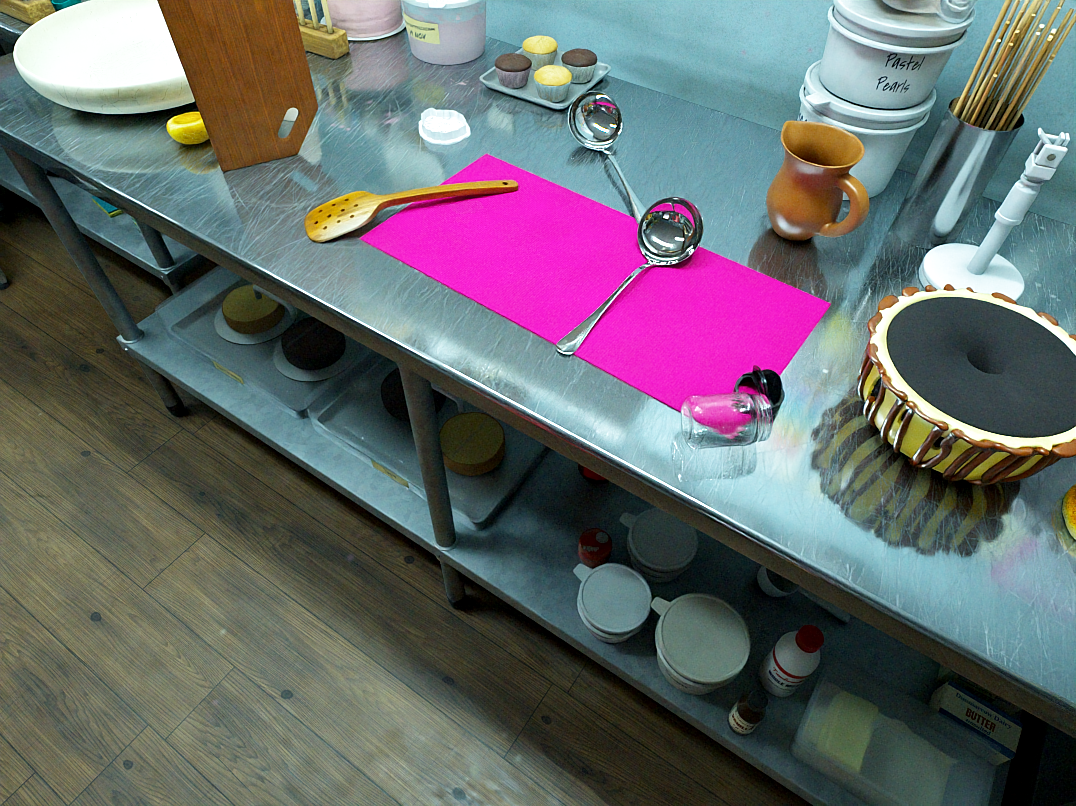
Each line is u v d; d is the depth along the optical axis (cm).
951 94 109.8
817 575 67.6
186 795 136.1
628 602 122.2
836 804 110.3
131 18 134.0
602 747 142.9
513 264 95.1
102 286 158.4
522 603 130.6
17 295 225.2
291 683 149.9
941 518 71.2
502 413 81.6
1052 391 69.0
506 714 146.6
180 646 154.5
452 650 154.9
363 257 95.9
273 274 93.4
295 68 102.5
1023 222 103.6
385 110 121.1
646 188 107.5
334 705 147.2
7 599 160.6
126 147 112.3
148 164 109.3
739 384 81.7
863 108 95.9
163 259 186.4
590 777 139.3
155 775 138.2
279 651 154.1
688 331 87.5
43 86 111.0
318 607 160.7
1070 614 64.9
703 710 119.0
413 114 120.4
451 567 144.1
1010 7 98.9
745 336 87.1
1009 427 66.0
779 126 128.5
